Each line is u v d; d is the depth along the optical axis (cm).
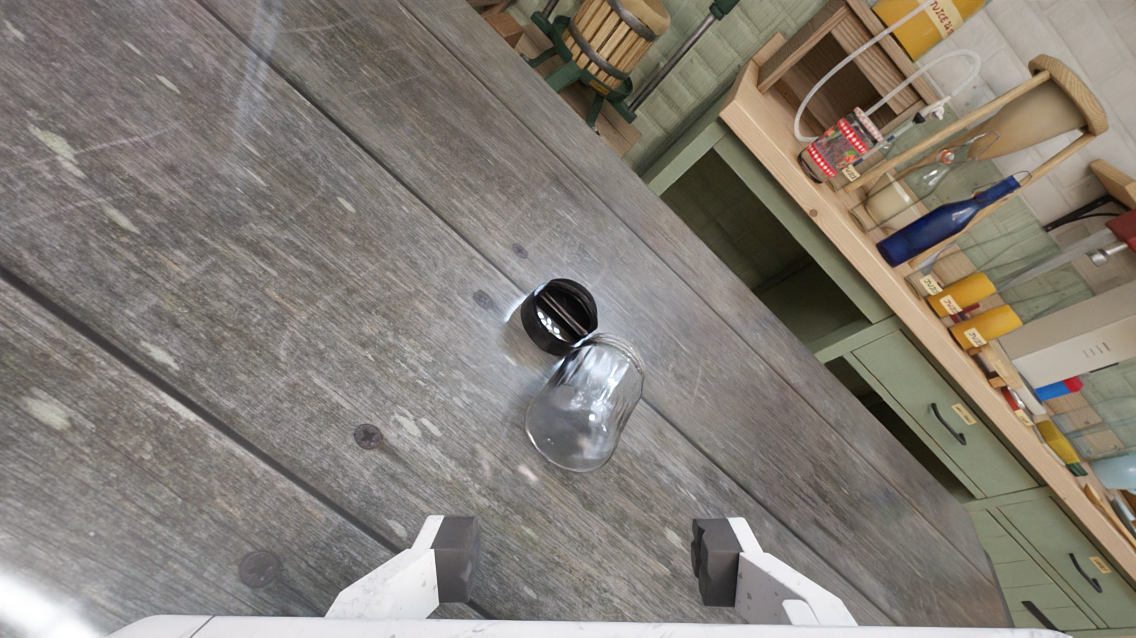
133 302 20.7
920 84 105.4
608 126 142.2
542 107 53.9
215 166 26.1
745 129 96.2
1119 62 114.6
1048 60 100.0
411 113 38.9
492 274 35.4
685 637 9.0
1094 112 96.6
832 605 10.6
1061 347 127.3
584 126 58.4
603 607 27.4
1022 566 138.6
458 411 27.9
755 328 59.9
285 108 31.1
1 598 14.7
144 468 18.2
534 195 44.1
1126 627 138.1
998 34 119.3
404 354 27.6
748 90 108.1
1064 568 133.8
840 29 105.4
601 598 27.6
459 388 28.7
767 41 136.6
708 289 57.1
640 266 49.7
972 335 108.3
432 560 12.7
